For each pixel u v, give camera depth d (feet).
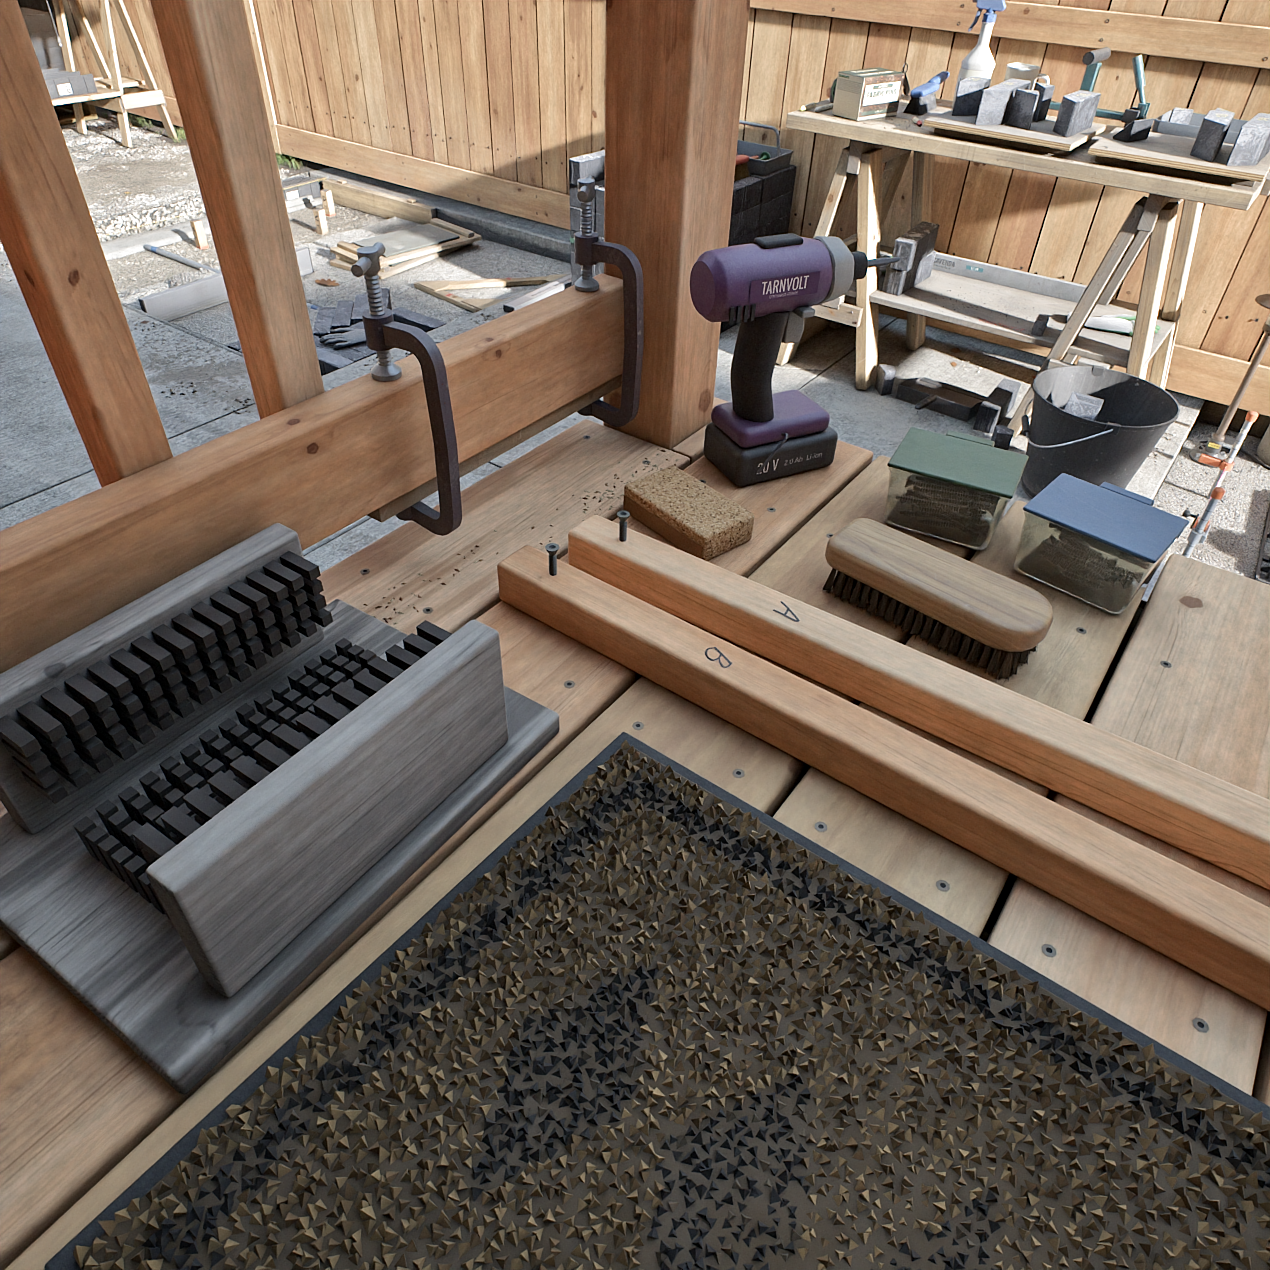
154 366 9.565
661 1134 1.387
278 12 14.230
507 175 13.256
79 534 1.713
